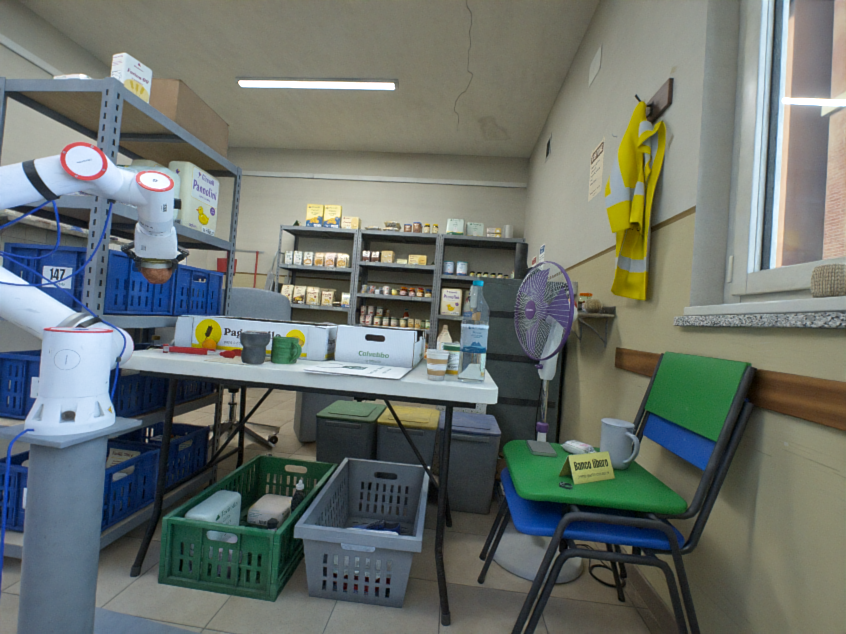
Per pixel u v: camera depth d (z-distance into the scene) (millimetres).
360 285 4719
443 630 1116
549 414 2431
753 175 1063
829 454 715
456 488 1833
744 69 1122
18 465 1261
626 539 882
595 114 2245
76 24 2853
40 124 2857
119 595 1144
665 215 1380
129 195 911
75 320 892
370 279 4709
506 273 4564
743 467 925
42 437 734
